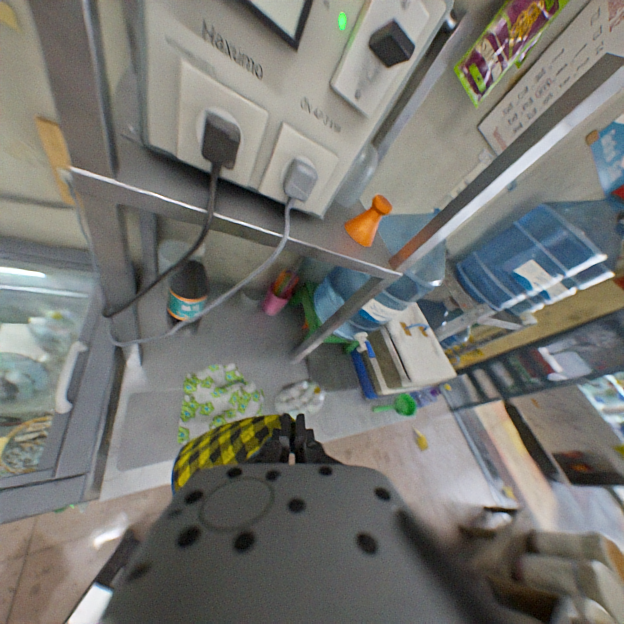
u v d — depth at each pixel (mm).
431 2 198
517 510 1741
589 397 2607
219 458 209
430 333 924
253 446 193
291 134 252
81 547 838
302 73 218
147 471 472
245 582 55
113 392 531
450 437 2250
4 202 475
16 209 491
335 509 79
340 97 240
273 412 674
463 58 402
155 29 179
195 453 237
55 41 143
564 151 672
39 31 139
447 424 2337
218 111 222
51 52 146
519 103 528
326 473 100
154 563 61
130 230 587
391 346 796
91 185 212
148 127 229
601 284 1689
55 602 756
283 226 325
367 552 64
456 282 908
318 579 56
